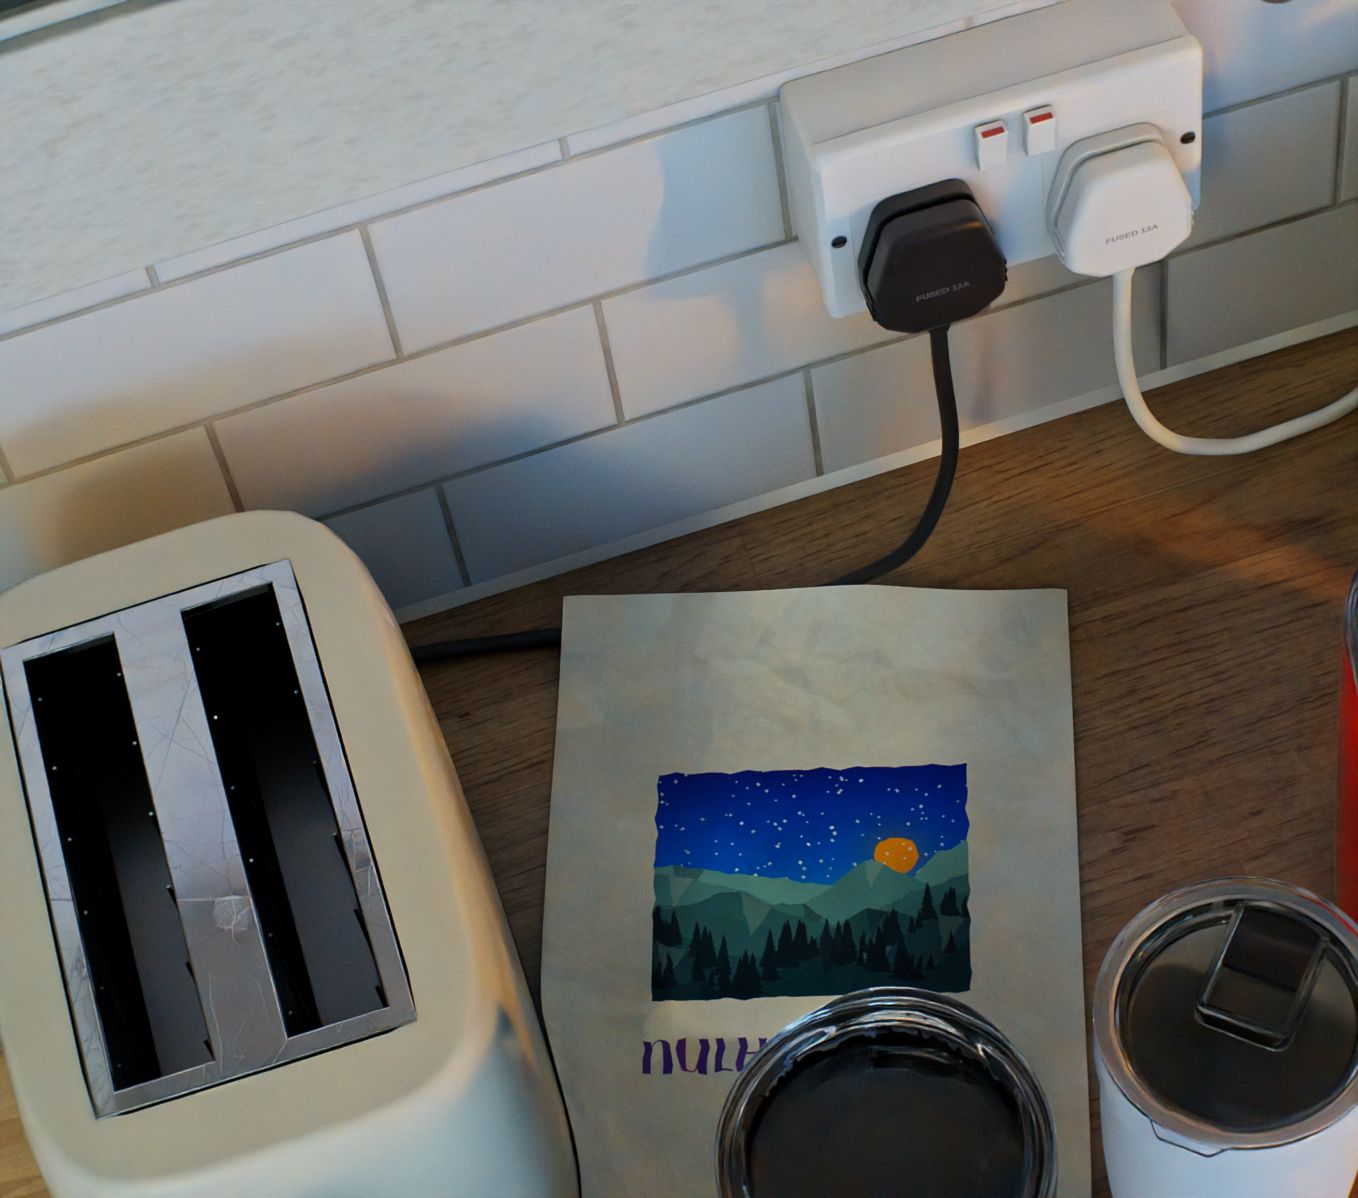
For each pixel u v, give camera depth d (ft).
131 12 1.992
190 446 3.791
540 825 3.971
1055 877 3.835
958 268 3.620
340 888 3.491
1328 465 4.142
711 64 2.180
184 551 3.491
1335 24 3.789
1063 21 3.605
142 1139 3.083
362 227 3.585
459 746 4.052
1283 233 4.084
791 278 3.873
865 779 3.949
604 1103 3.712
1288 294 4.190
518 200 3.625
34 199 2.090
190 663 3.399
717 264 3.813
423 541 4.068
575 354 3.867
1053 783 3.910
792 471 4.179
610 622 4.100
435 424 3.893
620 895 3.896
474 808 3.996
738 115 3.620
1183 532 4.109
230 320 3.640
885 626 4.056
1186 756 3.918
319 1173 3.083
